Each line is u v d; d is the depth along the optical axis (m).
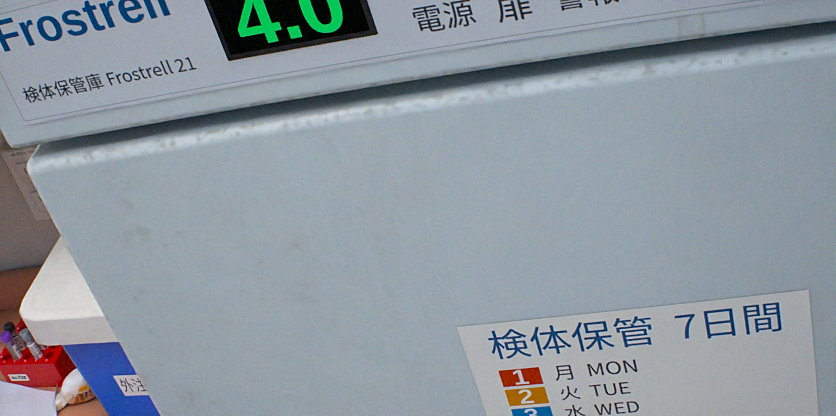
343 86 0.650
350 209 0.701
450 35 0.620
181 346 0.796
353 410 0.807
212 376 0.809
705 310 0.706
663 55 0.618
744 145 0.632
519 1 0.601
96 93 0.677
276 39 0.636
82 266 0.765
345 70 0.643
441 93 0.649
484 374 0.766
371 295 0.740
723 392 0.745
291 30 0.631
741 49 0.604
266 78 0.653
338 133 0.669
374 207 0.698
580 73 0.628
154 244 0.743
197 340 0.790
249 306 0.762
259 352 0.787
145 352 0.805
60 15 0.647
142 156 0.701
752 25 0.588
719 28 0.592
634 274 0.698
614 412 0.770
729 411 0.755
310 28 0.628
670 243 0.680
